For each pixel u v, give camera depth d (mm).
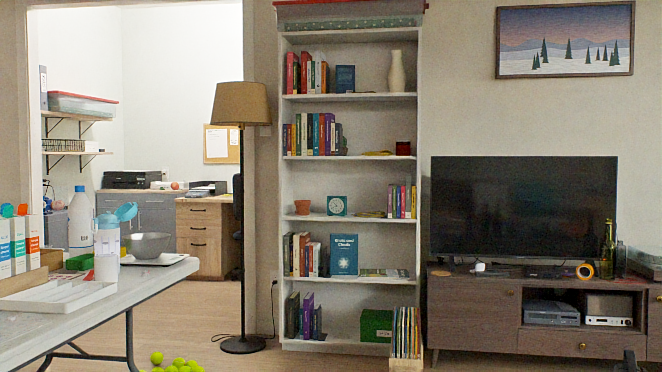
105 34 5060
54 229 3738
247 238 3284
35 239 1497
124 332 3338
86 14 4765
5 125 3531
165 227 4810
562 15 2915
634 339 2569
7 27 3492
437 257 3032
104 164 5063
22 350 1069
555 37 2927
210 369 2763
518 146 3011
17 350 1055
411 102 3058
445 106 3065
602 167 2755
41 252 1752
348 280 2917
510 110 3008
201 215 4643
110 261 1560
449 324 2708
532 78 2980
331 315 3199
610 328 2631
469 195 2871
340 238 2986
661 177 2898
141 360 2884
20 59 3473
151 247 1817
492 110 3024
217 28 5174
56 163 4257
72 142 4422
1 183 3558
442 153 3081
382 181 3108
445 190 2890
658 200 2907
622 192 2934
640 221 2927
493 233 2861
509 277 2689
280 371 2738
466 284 2684
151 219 4828
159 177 5185
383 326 2921
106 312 1362
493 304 2668
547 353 2638
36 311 1281
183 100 5268
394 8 2969
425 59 3069
